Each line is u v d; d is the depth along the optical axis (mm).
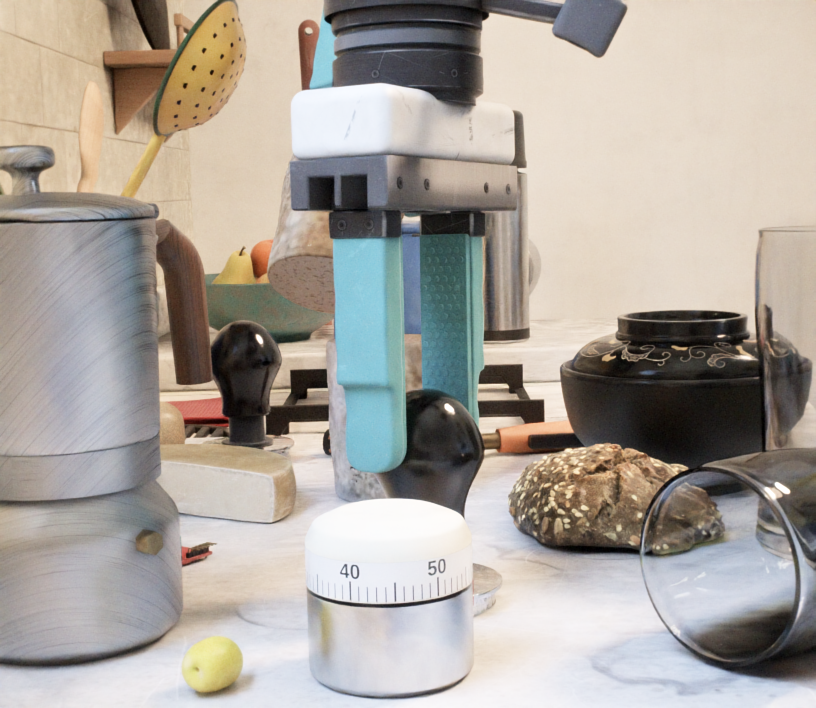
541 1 563
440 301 620
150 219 553
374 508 518
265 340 924
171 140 1976
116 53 1547
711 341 814
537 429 933
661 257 2150
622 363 809
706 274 2153
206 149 2134
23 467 529
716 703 482
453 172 578
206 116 907
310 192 554
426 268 622
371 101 534
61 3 1372
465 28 571
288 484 770
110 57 1548
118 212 532
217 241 2151
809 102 2120
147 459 557
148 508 555
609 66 2115
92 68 1498
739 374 791
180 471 783
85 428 532
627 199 2139
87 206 525
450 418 582
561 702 487
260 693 503
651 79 2117
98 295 529
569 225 2145
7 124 1179
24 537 528
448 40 562
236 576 657
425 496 582
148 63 1550
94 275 527
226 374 917
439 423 579
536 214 2143
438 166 567
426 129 557
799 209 2140
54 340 523
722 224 2143
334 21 578
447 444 576
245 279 1664
